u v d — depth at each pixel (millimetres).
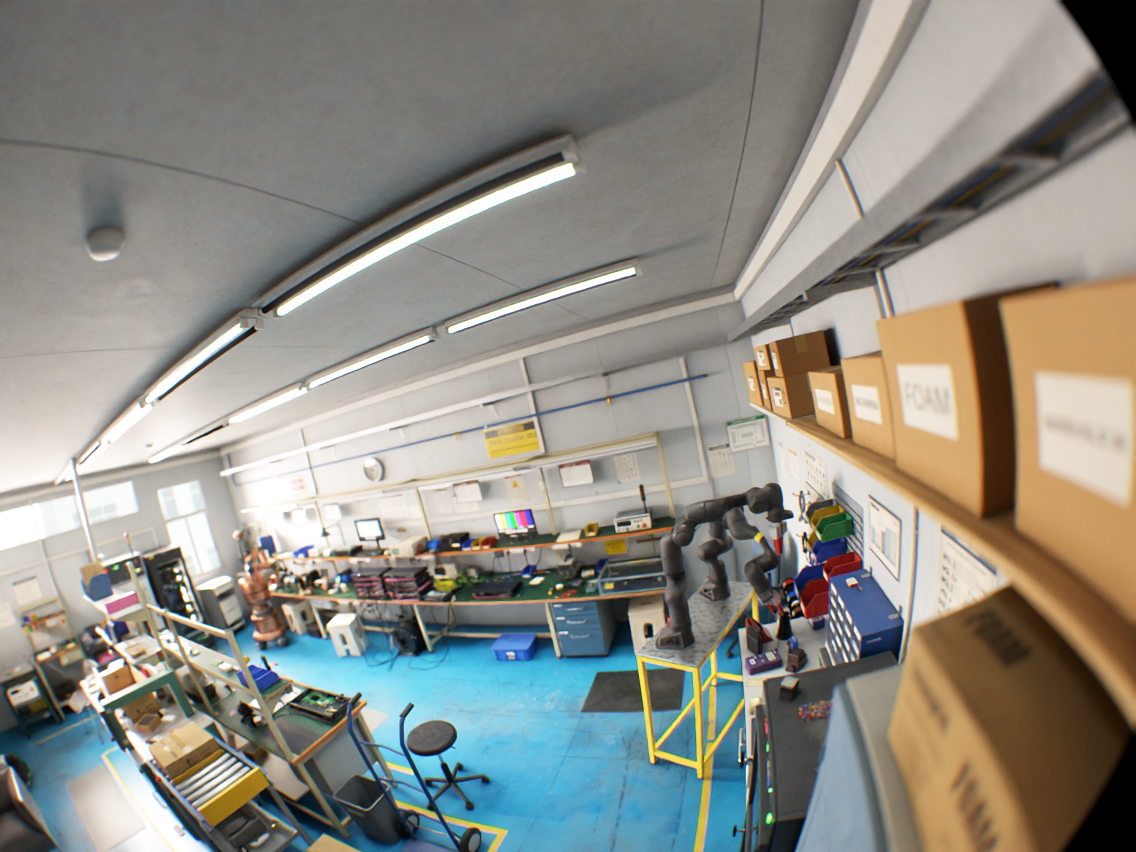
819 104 765
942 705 218
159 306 1154
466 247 1569
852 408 854
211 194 751
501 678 3647
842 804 334
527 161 965
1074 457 143
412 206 1071
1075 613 95
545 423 4266
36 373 1082
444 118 777
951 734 184
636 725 2558
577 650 3639
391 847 1763
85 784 1699
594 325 3946
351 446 5341
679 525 1966
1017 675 147
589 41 593
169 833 1537
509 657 3930
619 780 2072
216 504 6454
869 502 1251
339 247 1189
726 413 3557
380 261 1484
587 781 2139
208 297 1259
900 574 977
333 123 689
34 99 232
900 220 415
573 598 3536
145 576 4448
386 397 4950
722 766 1887
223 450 6617
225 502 6630
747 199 1492
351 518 5515
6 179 317
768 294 2311
